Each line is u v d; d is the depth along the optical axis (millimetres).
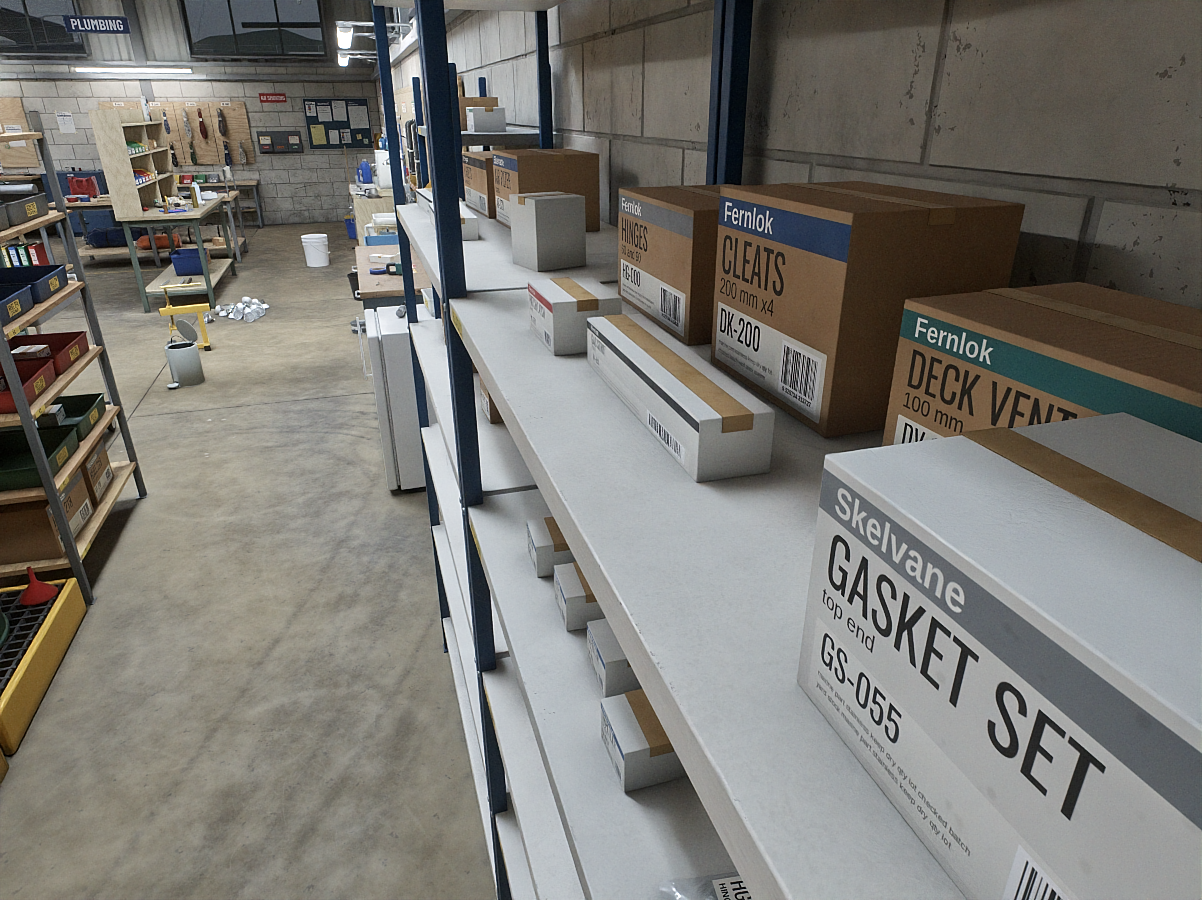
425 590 3139
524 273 1263
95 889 1943
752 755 325
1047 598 223
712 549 475
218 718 2485
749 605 422
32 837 2082
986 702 243
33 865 2005
